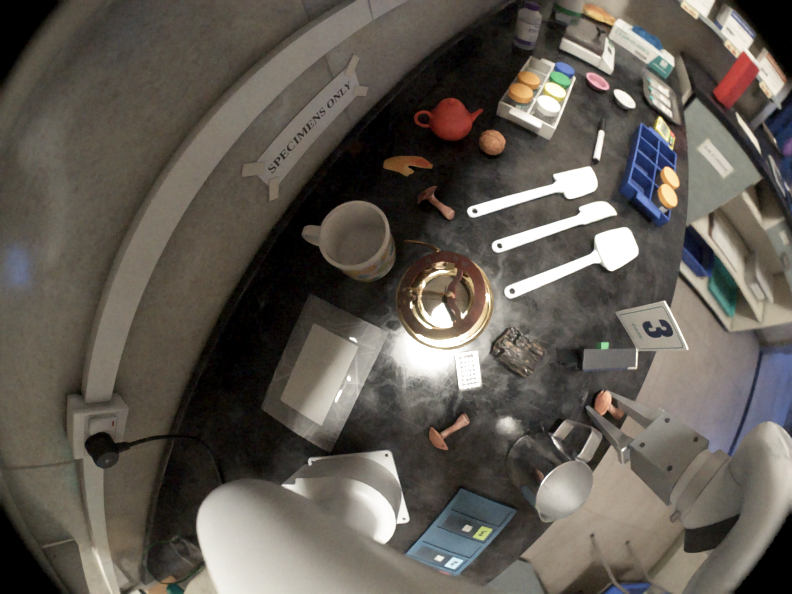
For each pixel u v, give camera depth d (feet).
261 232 1.124
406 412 1.191
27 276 0.236
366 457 1.157
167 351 0.908
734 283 2.815
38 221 0.234
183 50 0.367
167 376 0.956
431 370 1.209
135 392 0.786
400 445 1.167
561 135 1.322
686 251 2.989
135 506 0.869
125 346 0.682
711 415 2.890
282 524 0.291
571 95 1.367
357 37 0.814
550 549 3.066
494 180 1.320
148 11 0.189
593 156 1.260
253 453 1.234
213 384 1.233
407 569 0.213
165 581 0.942
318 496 0.927
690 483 0.338
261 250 1.154
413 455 1.152
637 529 2.753
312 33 0.605
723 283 3.023
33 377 0.276
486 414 1.146
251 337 1.338
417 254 1.302
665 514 2.650
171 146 0.539
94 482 0.504
